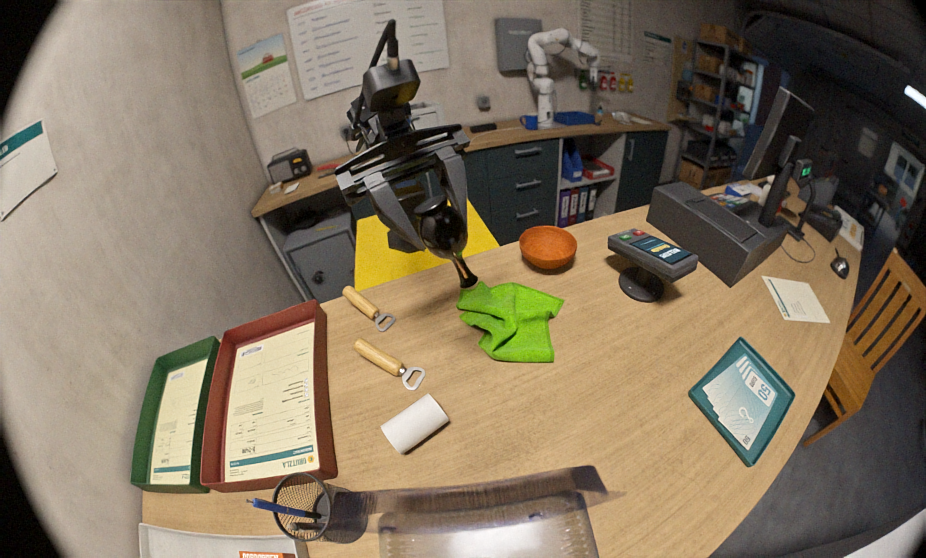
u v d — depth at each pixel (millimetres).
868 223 2065
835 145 3024
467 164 1551
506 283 566
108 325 257
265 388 405
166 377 397
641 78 1973
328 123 1441
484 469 323
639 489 275
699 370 386
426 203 274
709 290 512
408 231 270
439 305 545
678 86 2100
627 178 2075
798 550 365
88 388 151
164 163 516
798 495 592
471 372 435
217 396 358
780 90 292
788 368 339
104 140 223
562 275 583
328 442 332
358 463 328
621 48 1735
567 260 551
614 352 438
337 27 1090
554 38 1266
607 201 2254
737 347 398
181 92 550
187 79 569
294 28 981
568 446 336
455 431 365
